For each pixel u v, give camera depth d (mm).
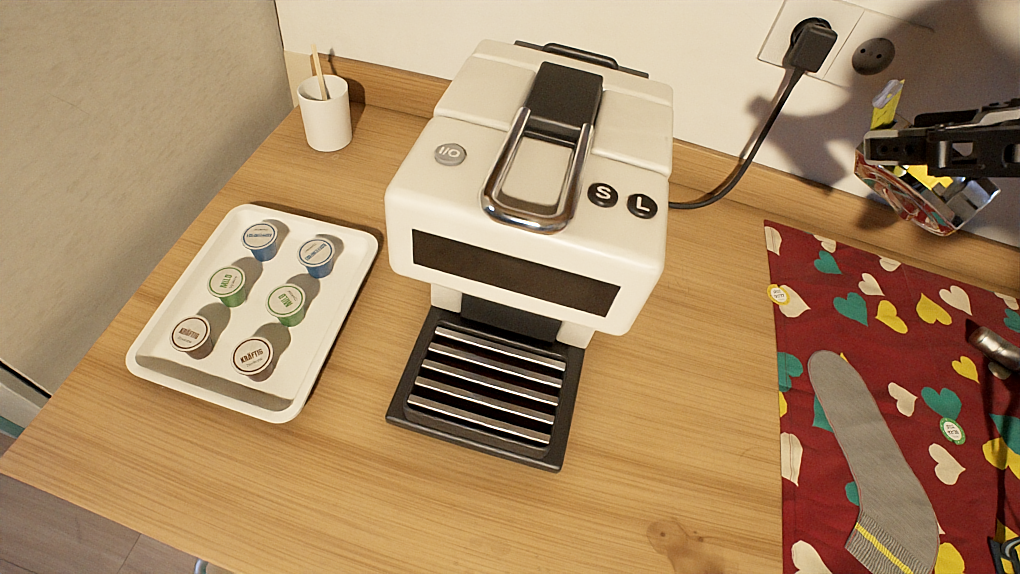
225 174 621
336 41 637
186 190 555
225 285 444
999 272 607
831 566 380
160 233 531
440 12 574
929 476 437
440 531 372
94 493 350
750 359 501
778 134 578
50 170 378
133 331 438
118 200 459
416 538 367
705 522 396
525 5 544
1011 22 419
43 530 1043
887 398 488
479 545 369
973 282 619
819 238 628
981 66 453
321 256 477
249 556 342
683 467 424
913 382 504
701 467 425
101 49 391
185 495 361
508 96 319
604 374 472
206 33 508
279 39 643
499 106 311
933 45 452
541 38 570
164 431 388
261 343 414
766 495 415
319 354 427
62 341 431
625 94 339
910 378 507
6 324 373
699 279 559
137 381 410
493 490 396
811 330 532
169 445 382
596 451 426
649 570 369
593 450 426
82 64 378
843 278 589
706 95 569
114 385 404
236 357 403
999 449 463
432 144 281
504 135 293
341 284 496
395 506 379
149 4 424
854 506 413
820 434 455
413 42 613
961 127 246
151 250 524
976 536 405
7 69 324
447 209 255
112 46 400
